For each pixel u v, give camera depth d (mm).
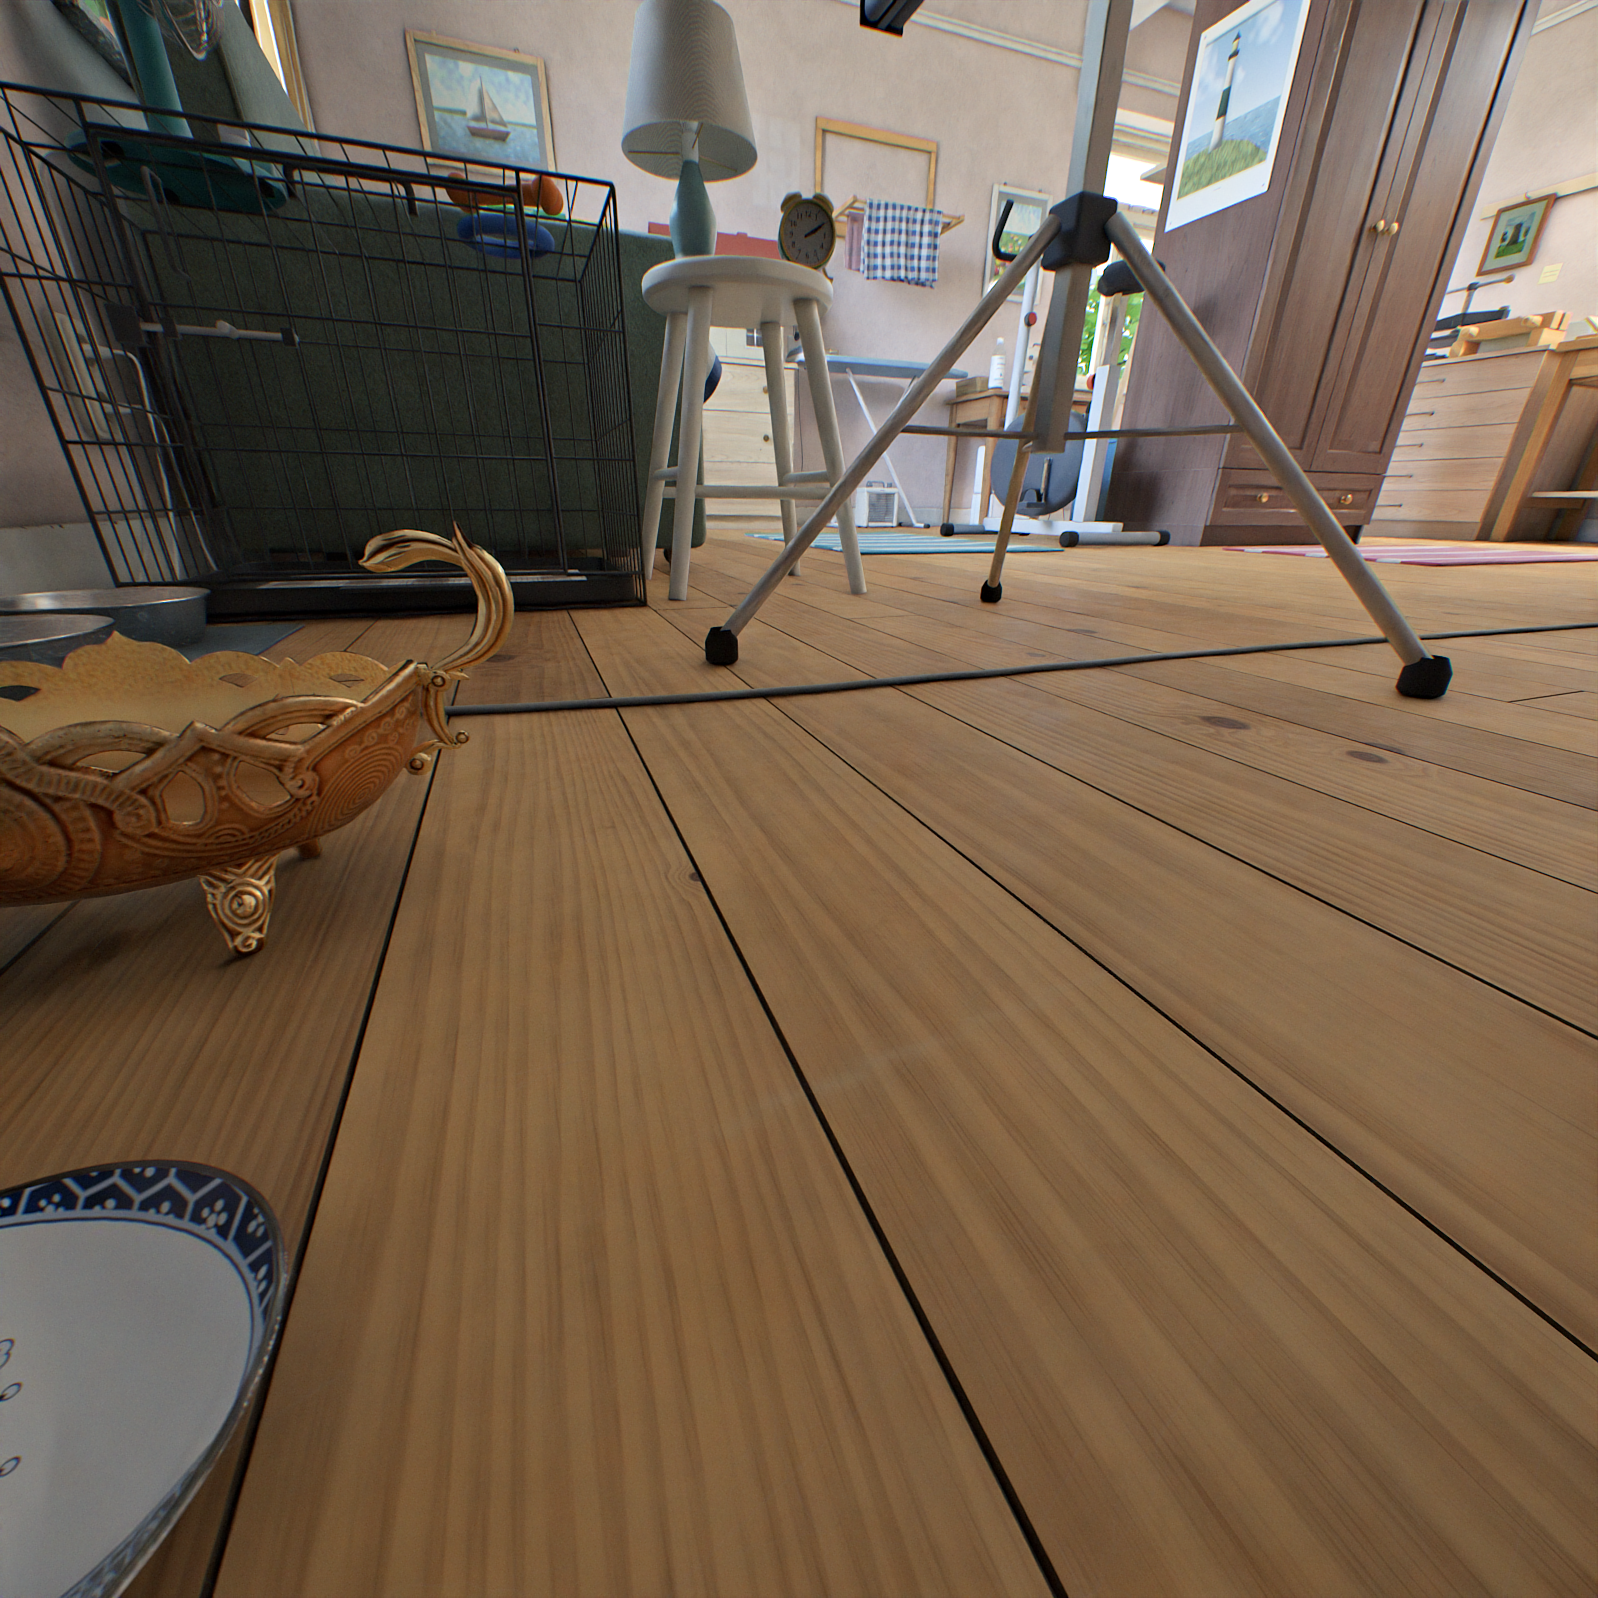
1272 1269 148
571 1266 146
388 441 1227
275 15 2113
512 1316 137
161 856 218
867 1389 127
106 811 202
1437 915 277
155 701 282
